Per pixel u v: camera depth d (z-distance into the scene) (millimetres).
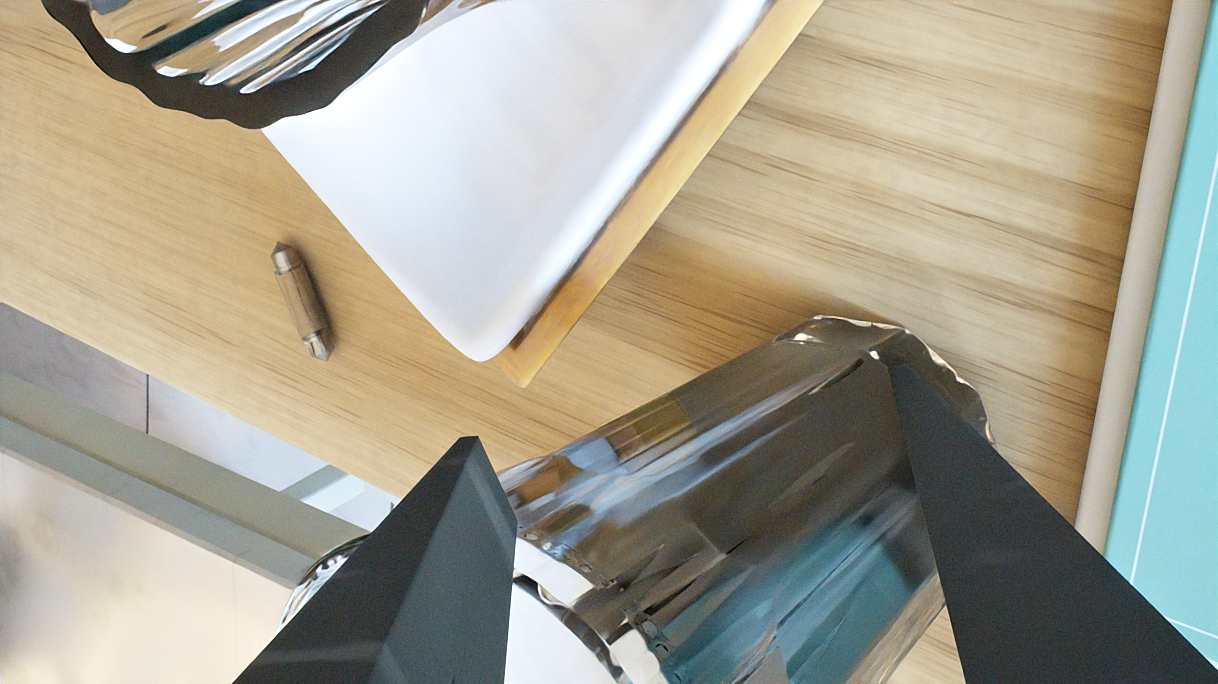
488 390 444
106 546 559
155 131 490
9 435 587
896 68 355
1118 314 333
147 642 560
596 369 422
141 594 555
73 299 533
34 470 571
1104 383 338
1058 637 101
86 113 506
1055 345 351
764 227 383
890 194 363
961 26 344
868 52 357
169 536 538
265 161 468
